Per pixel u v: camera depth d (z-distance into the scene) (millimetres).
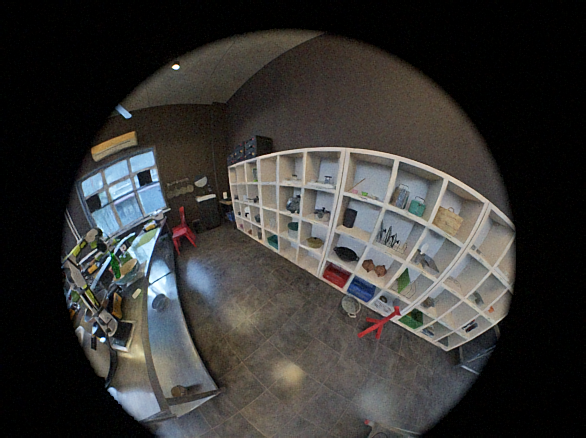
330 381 616
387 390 402
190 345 631
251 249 2166
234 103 1169
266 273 1690
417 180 549
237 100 1088
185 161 1701
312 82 465
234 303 1255
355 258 1243
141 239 974
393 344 772
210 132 1677
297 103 761
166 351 498
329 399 479
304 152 904
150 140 745
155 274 1190
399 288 896
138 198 1210
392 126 427
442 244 559
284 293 1424
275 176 1654
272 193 1791
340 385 571
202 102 927
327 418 332
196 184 2235
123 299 294
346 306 1252
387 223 953
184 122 1053
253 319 1120
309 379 649
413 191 625
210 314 1090
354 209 1152
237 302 1271
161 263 1408
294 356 830
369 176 861
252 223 2285
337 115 661
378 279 1069
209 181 2477
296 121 948
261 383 608
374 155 558
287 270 1756
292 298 1368
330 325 1079
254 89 795
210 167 2280
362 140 699
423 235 548
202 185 2376
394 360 626
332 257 1371
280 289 1472
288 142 1207
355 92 372
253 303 1283
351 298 1262
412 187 615
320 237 1676
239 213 2505
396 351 697
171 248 1792
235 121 1478
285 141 1221
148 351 194
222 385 528
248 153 1368
